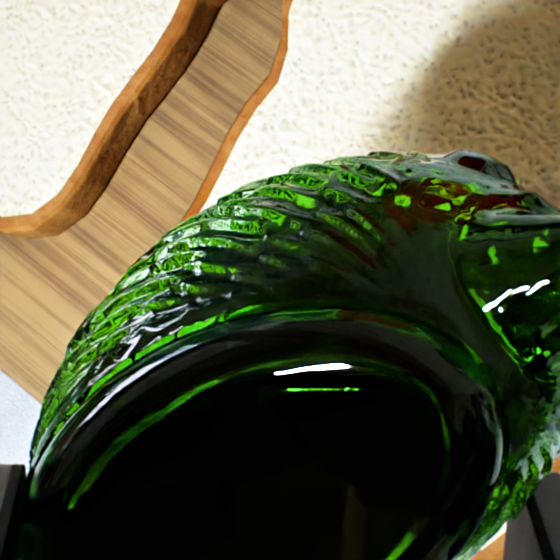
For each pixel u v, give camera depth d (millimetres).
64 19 379
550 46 338
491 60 342
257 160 358
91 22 376
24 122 379
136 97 372
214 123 377
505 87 341
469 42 345
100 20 376
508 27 342
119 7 374
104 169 379
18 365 388
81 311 383
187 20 369
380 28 352
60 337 385
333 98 354
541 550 234
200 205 362
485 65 343
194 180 377
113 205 384
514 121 339
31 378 386
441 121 345
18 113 380
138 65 371
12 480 248
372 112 350
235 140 360
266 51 375
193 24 372
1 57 384
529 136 338
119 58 373
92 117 373
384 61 351
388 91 350
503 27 342
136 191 382
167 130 381
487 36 343
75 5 378
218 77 378
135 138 384
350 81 353
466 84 344
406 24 350
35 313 388
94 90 374
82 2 378
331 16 356
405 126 347
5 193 379
